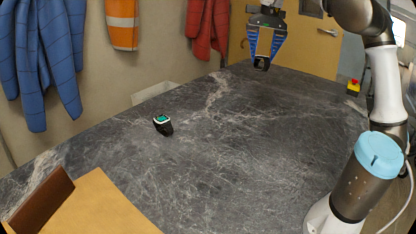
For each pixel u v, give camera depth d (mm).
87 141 544
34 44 607
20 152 742
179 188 420
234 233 325
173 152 523
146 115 680
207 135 589
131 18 950
